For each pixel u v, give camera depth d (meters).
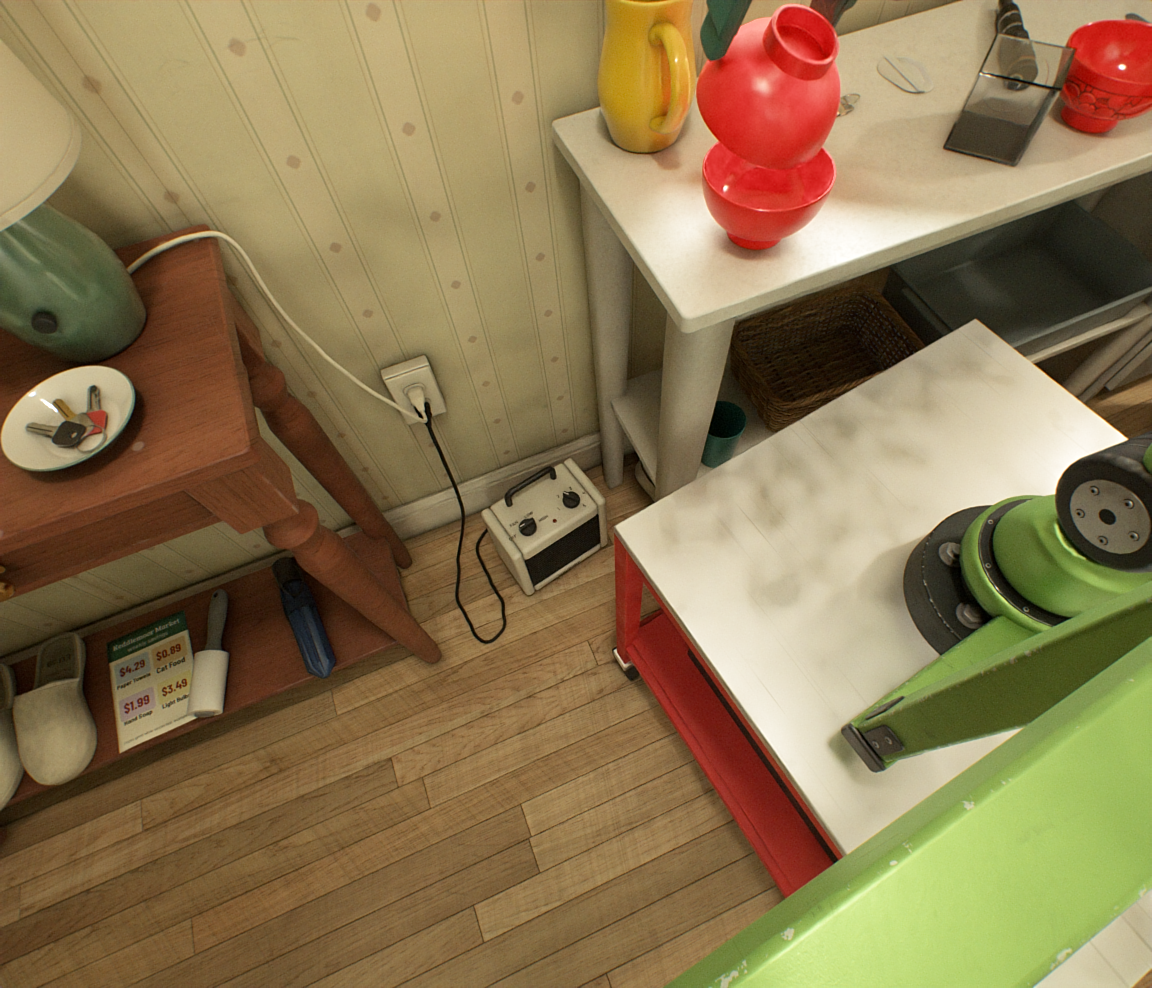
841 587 0.626
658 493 0.999
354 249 0.774
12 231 0.476
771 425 1.049
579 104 0.735
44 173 0.433
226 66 0.575
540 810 1.111
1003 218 0.637
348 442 1.058
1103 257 1.155
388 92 0.645
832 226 0.618
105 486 0.513
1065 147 0.658
